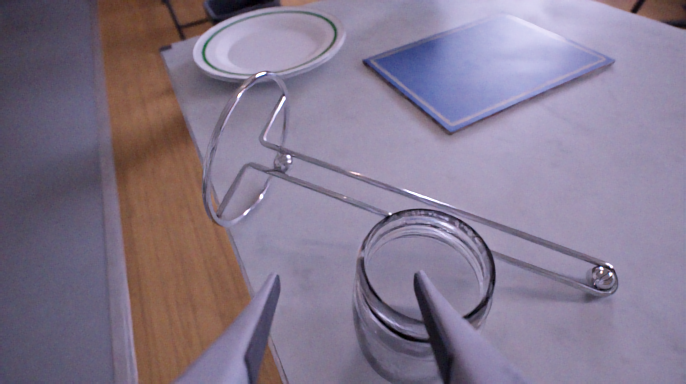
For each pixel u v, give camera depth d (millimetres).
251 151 424
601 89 447
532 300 274
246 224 350
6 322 1099
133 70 2168
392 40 585
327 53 518
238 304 1072
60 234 1323
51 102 1991
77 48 2465
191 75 564
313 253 320
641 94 433
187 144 1625
